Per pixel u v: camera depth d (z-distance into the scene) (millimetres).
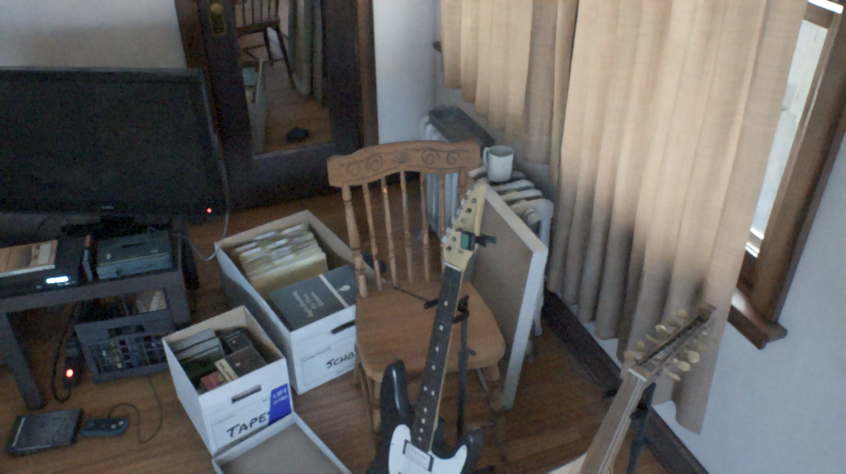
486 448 2253
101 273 2192
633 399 1402
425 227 2191
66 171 2322
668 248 1843
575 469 1497
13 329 2220
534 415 2360
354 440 2280
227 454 2195
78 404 2405
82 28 2703
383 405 1808
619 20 1757
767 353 1718
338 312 2362
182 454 2239
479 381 2309
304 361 2376
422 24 3183
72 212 2406
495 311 2408
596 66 1913
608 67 1909
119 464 2209
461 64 2734
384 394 1797
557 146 2210
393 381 1768
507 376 2288
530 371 2520
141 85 2143
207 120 2196
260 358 2264
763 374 1745
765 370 1736
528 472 2180
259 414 2255
